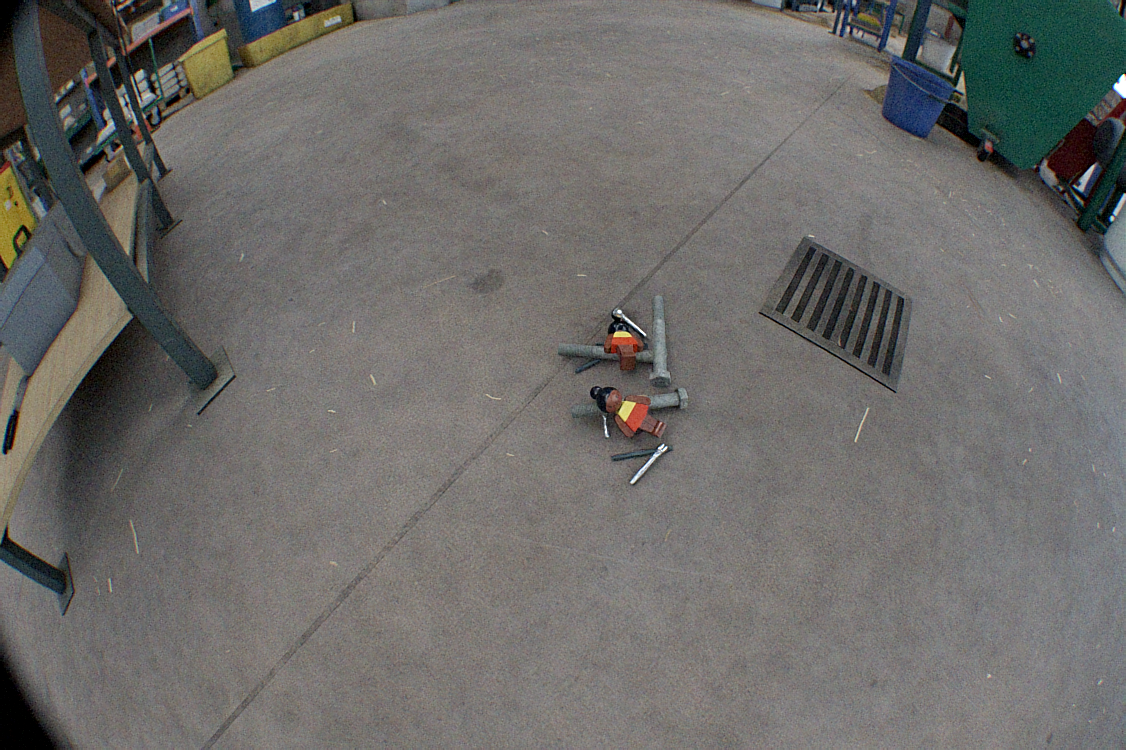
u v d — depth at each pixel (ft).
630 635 1.170
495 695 1.019
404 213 2.501
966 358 1.902
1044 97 2.830
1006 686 0.804
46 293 0.777
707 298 2.082
